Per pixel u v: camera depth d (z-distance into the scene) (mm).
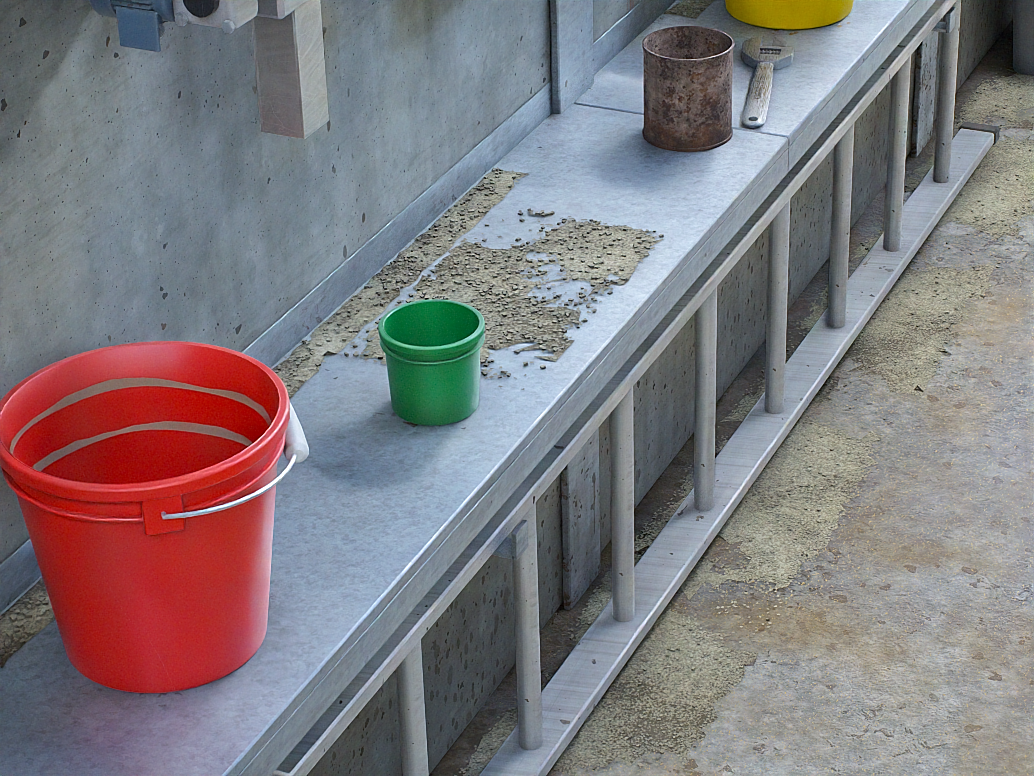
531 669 2808
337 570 2037
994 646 3104
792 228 3823
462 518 2123
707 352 3184
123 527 1792
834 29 3058
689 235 2565
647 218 2603
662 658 3096
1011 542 3309
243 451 1805
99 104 1994
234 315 2263
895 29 3103
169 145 2104
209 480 1782
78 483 1772
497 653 3022
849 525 3355
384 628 2017
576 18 2839
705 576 3253
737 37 3043
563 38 2815
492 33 2666
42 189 1943
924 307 3894
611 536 3323
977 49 4716
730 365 3665
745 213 2685
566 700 2947
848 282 3873
